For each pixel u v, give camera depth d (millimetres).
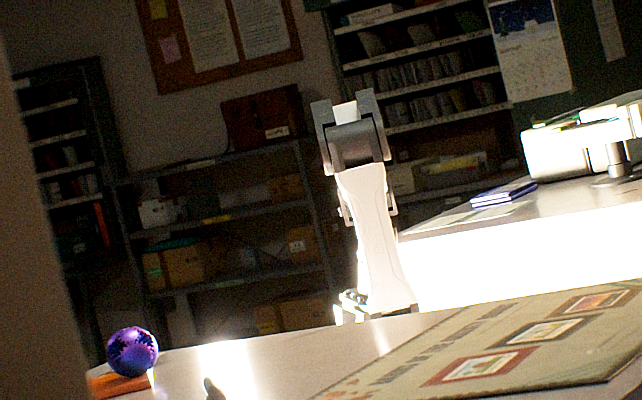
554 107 6495
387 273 2213
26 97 8959
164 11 8616
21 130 764
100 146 8773
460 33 7798
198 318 8871
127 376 1928
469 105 7680
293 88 8117
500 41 6555
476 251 2646
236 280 8190
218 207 8399
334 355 1805
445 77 7632
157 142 8813
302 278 8517
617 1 6941
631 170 2811
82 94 8723
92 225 9107
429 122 7714
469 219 2801
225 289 8770
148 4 8660
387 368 1635
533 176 3075
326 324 8032
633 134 2751
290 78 8331
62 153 8928
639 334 1497
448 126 7919
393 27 7833
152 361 1923
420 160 7711
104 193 8735
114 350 1917
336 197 8326
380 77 7783
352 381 1612
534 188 3020
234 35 8432
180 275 8442
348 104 2332
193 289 8332
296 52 8270
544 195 2893
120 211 8465
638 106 2740
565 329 1607
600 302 1705
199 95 8624
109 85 8901
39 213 764
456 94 7666
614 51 6811
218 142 8619
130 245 8474
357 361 1734
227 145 8595
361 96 2298
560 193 2861
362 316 2482
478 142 7856
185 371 1949
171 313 8977
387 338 1829
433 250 2684
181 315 8946
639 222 2501
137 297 9073
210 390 1687
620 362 1401
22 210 755
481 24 7683
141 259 8934
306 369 1762
